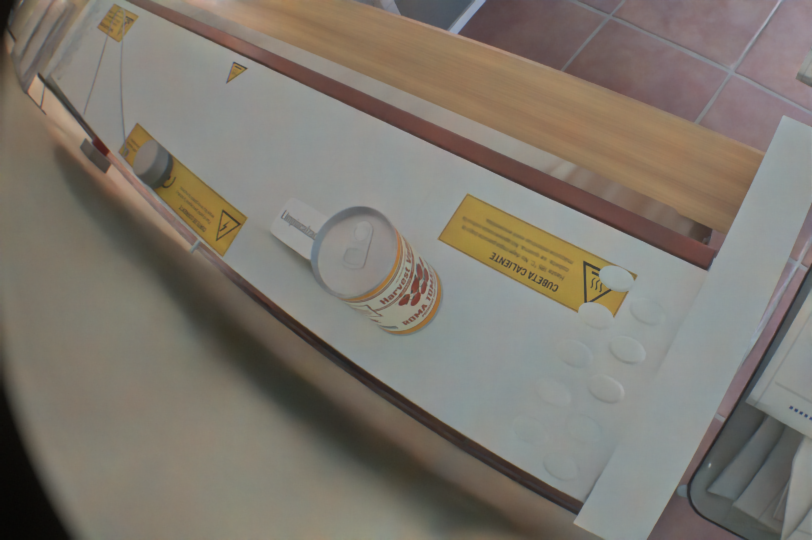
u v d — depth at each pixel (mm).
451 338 517
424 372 506
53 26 923
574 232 548
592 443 471
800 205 528
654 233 542
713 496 630
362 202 581
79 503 128
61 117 1383
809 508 416
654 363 494
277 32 762
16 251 264
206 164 626
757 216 528
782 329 702
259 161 617
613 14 1884
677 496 1298
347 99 639
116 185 1294
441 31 735
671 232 541
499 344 512
